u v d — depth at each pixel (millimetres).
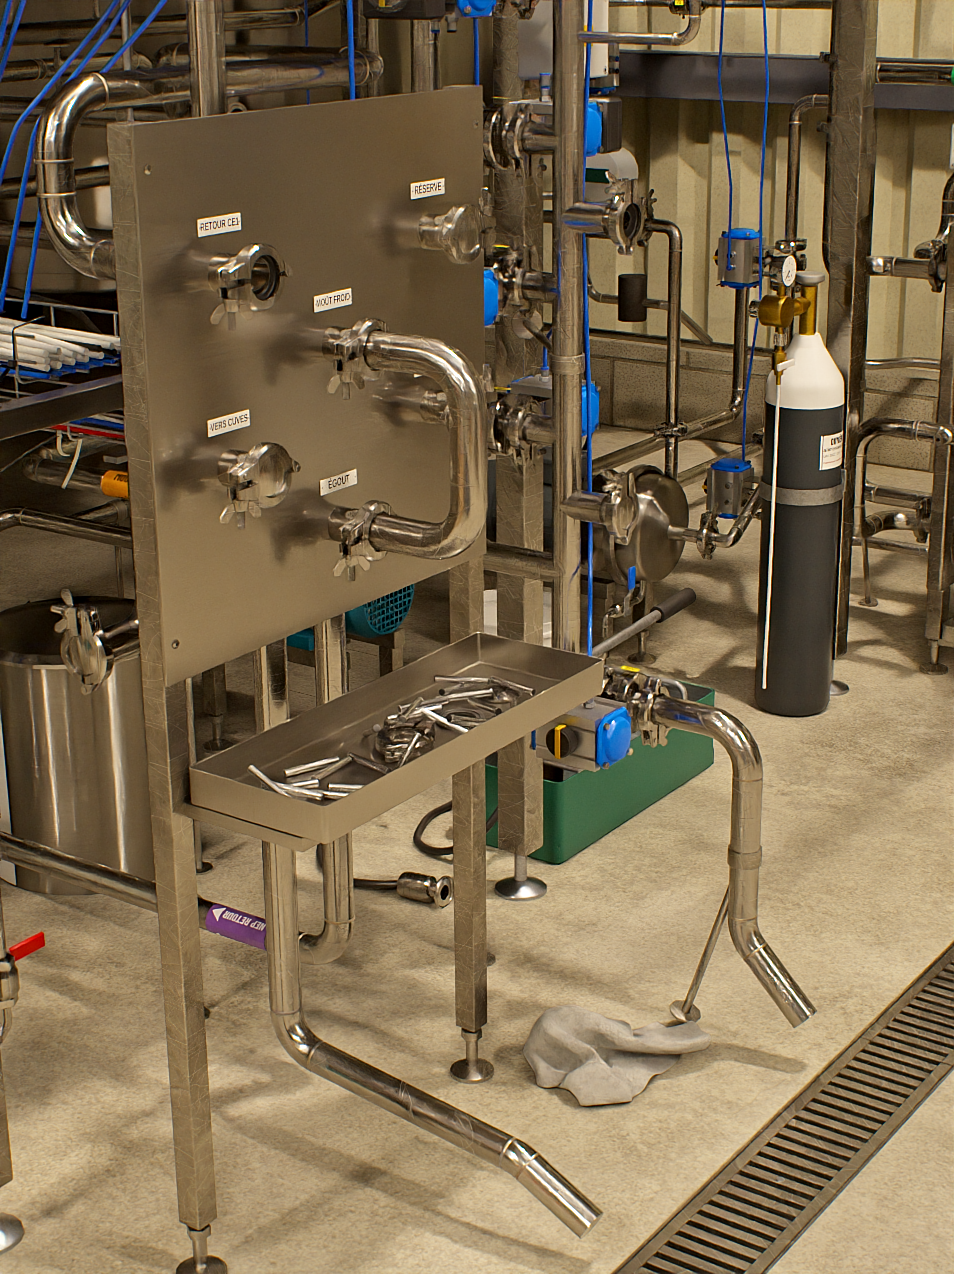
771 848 3266
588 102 2485
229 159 1930
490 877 3175
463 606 2413
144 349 1886
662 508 3864
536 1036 2601
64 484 2791
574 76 2432
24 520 3906
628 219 2467
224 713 3851
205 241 1924
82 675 2059
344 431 2148
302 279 2048
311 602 2154
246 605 2068
